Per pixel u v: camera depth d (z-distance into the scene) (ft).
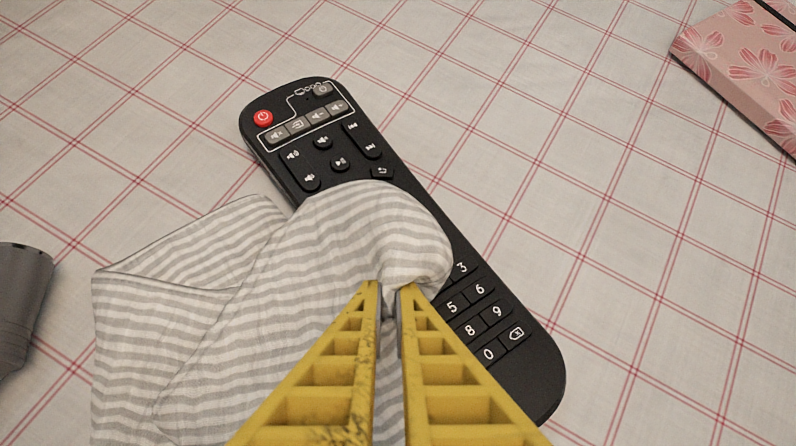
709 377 0.743
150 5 0.975
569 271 0.800
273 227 0.736
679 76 1.024
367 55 0.969
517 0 1.083
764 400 0.735
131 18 0.955
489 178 0.866
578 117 0.948
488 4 1.068
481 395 0.312
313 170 0.753
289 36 0.972
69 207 0.768
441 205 0.833
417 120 0.908
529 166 0.886
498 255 0.801
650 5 1.118
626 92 0.990
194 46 0.938
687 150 0.937
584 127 0.938
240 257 0.708
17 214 0.755
